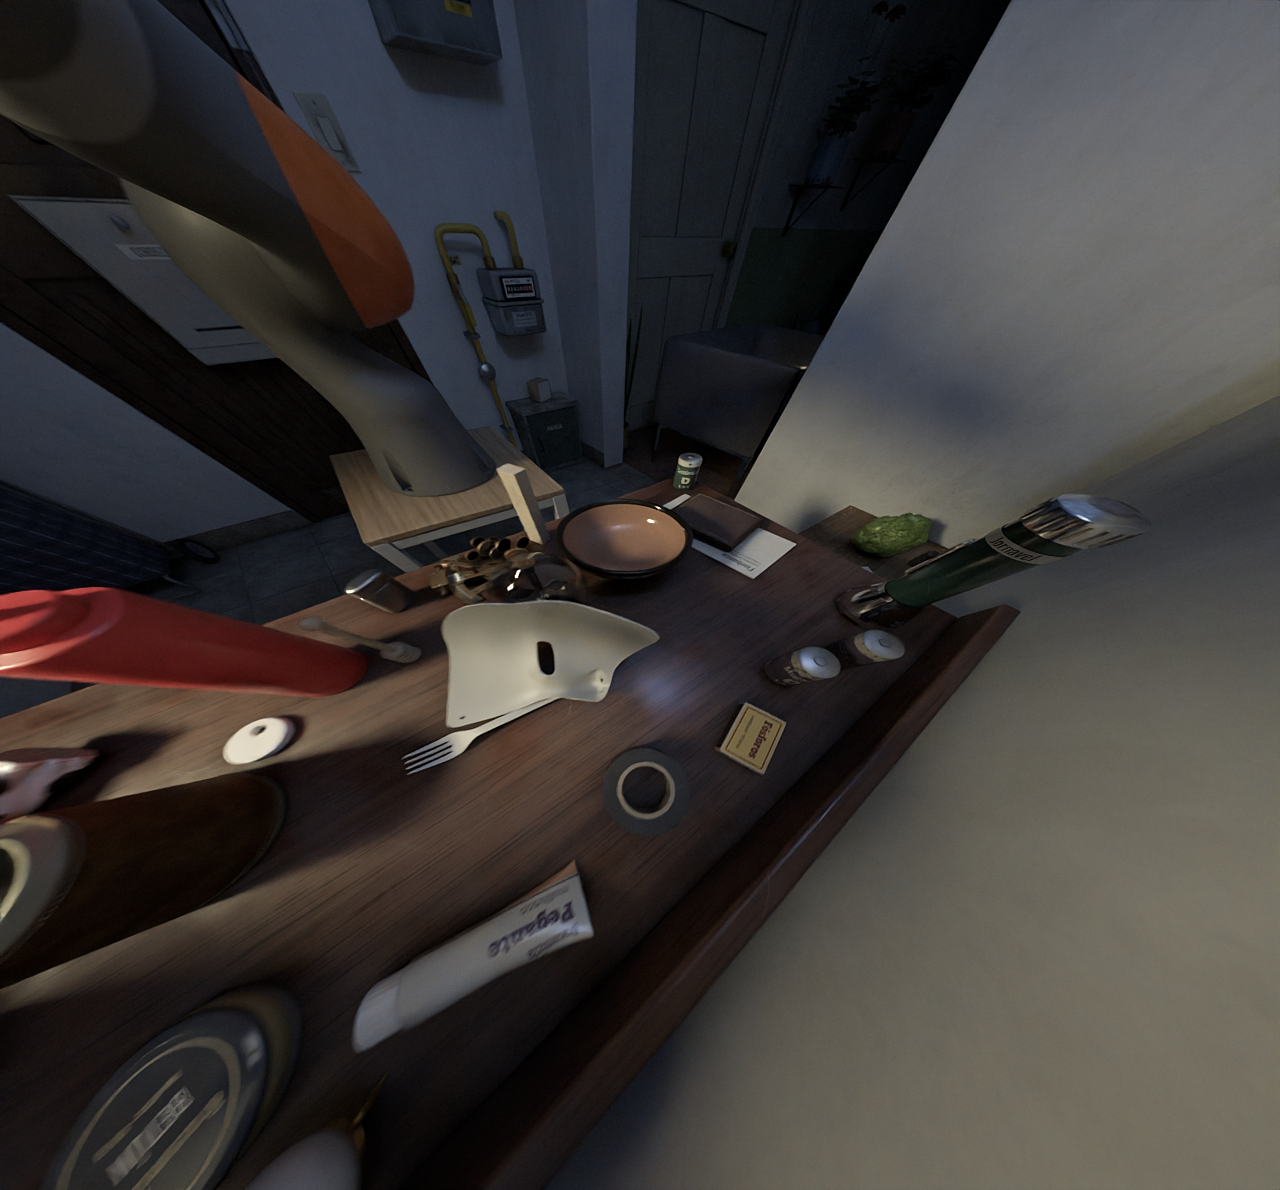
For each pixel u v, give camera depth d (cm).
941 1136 7.9
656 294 151.2
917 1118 8.3
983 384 59.5
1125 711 15.0
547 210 103.0
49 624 12.1
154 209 27.7
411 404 47.1
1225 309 40.6
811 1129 9.2
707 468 189.2
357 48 68.9
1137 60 35.7
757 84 110.5
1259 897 8.2
